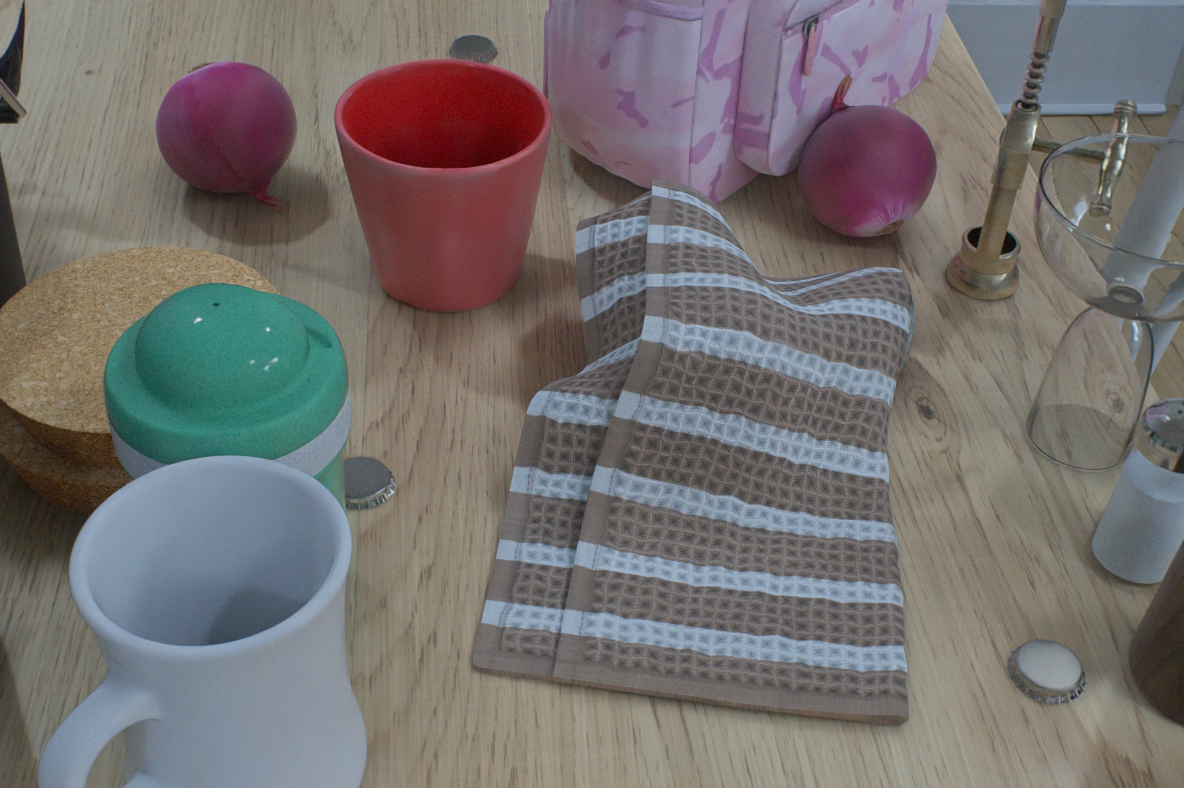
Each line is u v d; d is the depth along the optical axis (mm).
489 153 805
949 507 689
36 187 851
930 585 653
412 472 691
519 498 670
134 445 533
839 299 692
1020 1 2334
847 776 577
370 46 990
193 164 811
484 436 712
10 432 657
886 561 653
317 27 1007
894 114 811
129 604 518
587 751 580
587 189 874
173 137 808
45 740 573
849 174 800
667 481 662
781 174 843
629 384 649
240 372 525
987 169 909
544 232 840
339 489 587
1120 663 624
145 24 1000
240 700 479
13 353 650
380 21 1017
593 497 659
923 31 895
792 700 595
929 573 658
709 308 655
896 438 723
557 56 829
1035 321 797
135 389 538
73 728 466
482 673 606
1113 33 2377
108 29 993
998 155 755
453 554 654
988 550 670
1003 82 2418
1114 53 2401
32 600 625
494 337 768
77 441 624
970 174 904
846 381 677
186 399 527
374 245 765
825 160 807
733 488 664
